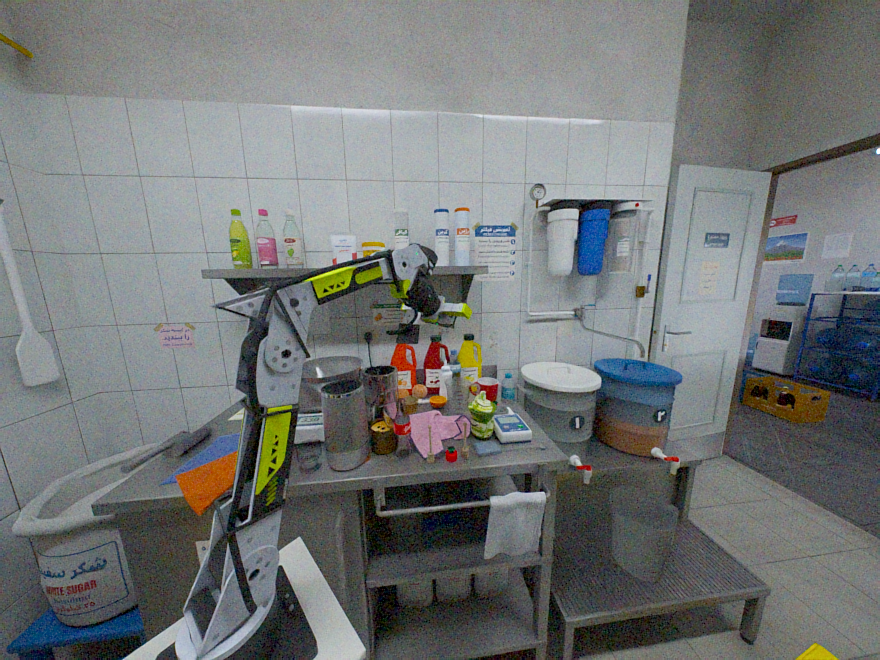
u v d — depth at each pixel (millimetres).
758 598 921
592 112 1178
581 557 1027
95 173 1013
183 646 278
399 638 876
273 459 310
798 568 1201
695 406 1805
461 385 1181
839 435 2182
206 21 978
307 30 1015
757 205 1638
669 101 1207
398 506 1002
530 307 1292
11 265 866
